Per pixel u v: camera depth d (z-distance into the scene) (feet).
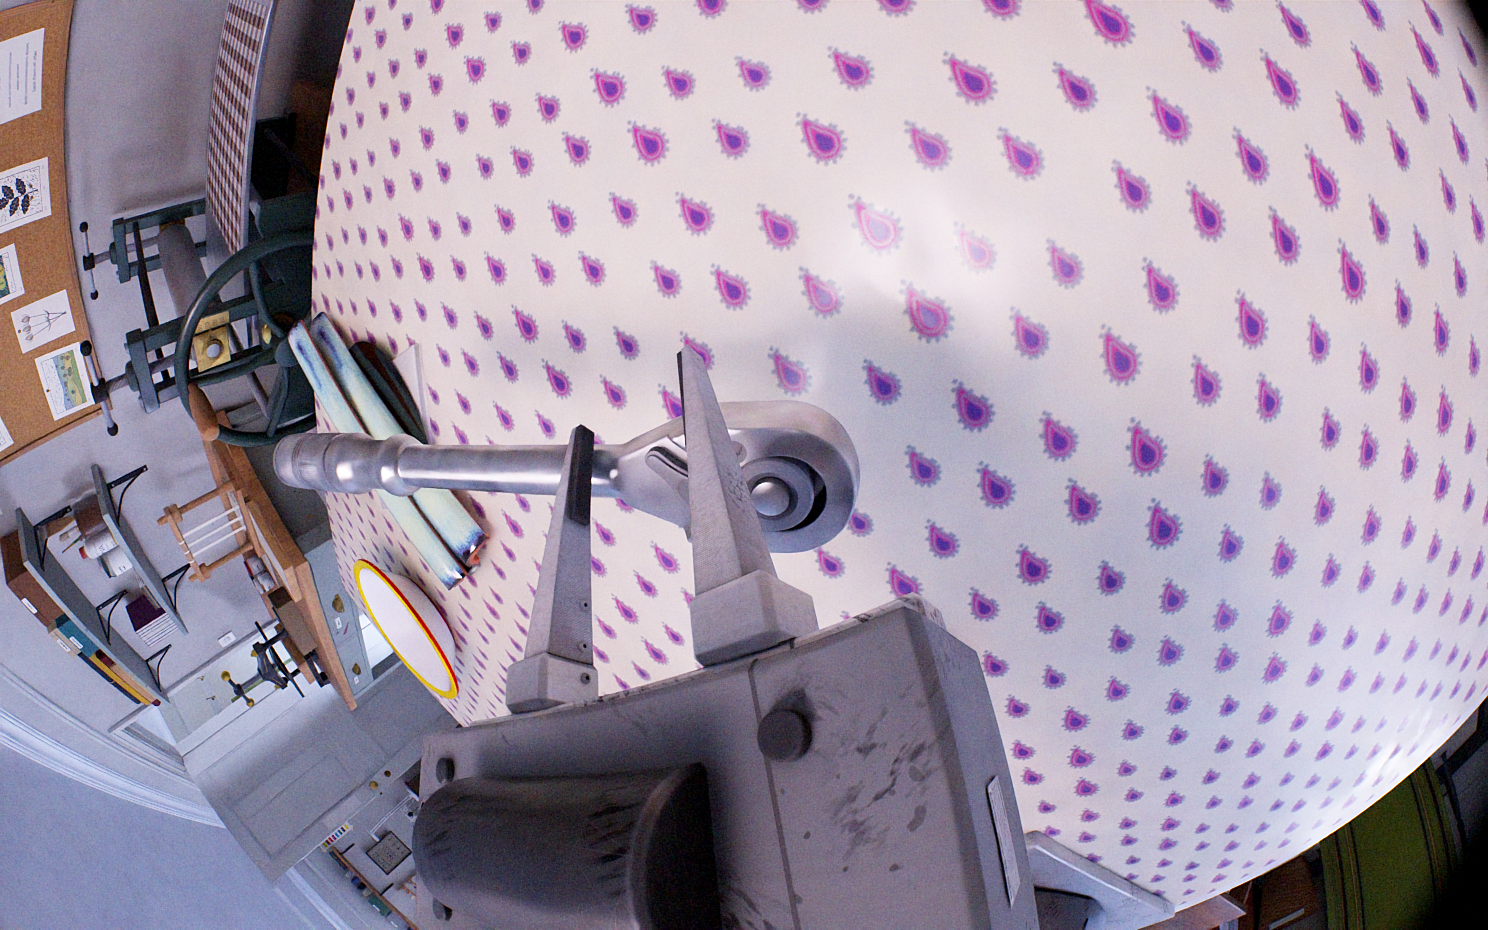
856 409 0.718
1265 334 0.363
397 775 7.365
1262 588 0.432
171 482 3.298
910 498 0.723
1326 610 0.347
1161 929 1.268
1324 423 0.325
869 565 0.799
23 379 1.388
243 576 4.909
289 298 2.024
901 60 0.501
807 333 0.714
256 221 1.618
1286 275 0.318
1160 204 0.402
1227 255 0.368
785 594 0.246
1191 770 0.553
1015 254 0.531
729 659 0.236
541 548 1.248
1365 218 0.196
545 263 0.904
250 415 3.682
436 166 0.960
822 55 0.545
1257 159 0.293
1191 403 0.456
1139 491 0.531
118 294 2.029
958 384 0.629
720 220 0.712
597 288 0.866
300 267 1.976
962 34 0.448
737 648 0.230
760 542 0.299
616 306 0.860
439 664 1.960
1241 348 0.391
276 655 4.433
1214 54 0.270
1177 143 0.358
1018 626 0.694
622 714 0.209
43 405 1.638
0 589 1.343
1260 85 0.245
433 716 8.638
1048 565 0.638
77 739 2.360
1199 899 0.561
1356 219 0.209
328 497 2.169
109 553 2.523
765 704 0.170
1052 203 0.481
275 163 2.399
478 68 0.809
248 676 9.556
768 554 0.298
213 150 1.735
